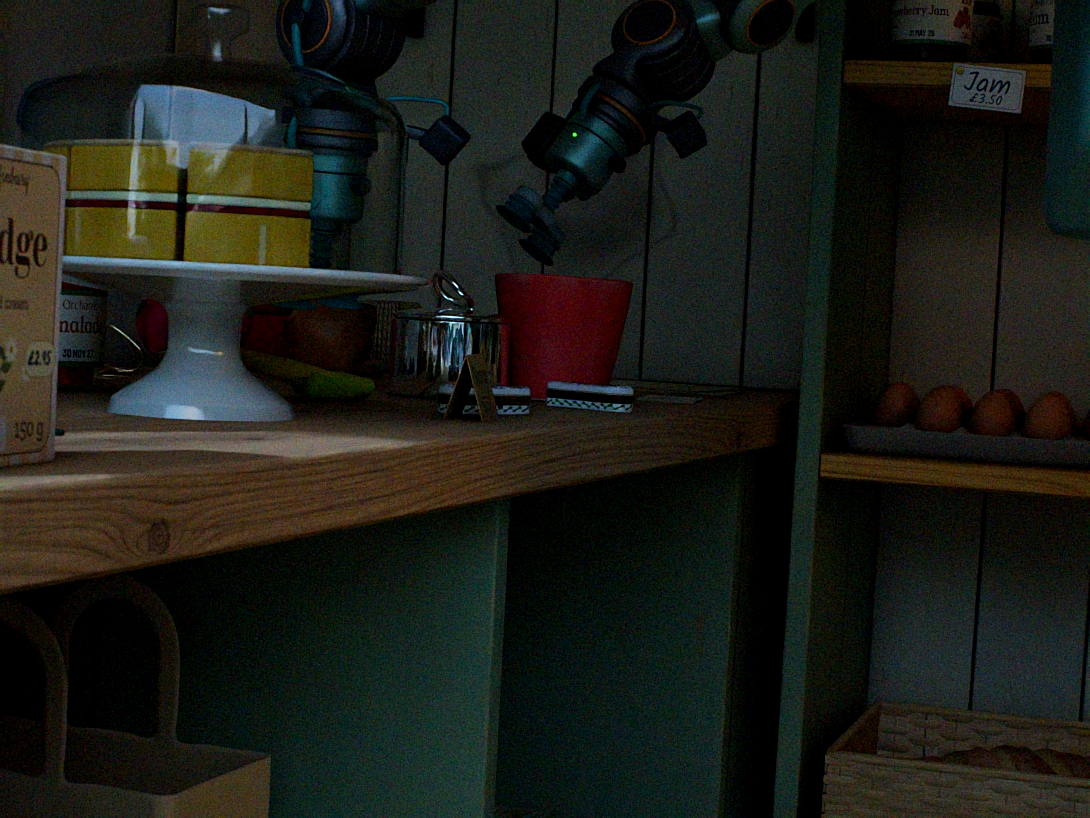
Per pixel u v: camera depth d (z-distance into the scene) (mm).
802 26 2064
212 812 1120
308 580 1247
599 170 1563
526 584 1818
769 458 1862
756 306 2108
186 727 1279
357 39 1333
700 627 1765
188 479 811
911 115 1967
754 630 1854
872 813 1772
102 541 753
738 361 2116
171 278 1056
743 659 1821
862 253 1893
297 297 1132
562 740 1812
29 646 1317
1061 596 2008
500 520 1206
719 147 2115
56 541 723
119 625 1293
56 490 722
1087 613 2004
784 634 1787
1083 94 1034
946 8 1737
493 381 1522
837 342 1810
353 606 1237
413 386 1514
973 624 2039
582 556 1800
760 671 1889
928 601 2053
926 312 2044
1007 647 2028
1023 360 2013
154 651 1285
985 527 2032
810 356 1769
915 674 2060
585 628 1801
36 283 776
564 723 1810
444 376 1506
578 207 2169
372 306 1863
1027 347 2012
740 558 1783
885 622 2069
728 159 2112
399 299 2243
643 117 1561
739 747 1831
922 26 1740
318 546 1243
